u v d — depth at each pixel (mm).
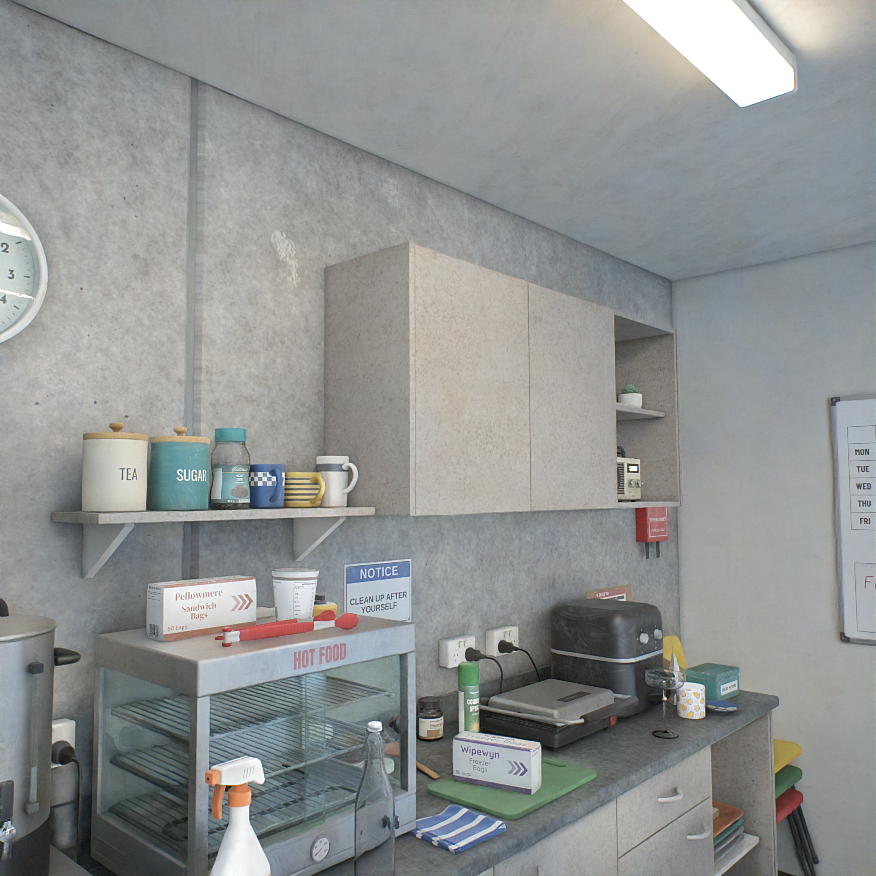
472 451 1920
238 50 1629
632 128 1987
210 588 1405
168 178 1687
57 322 1502
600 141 2060
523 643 2528
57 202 1513
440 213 2334
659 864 1935
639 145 2085
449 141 2056
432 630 2221
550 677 2600
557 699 2073
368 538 2060
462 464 1890
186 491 1503
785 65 1611
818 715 2957
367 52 1639
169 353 1669
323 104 1857
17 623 1175
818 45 1621
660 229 2754
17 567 1428
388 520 2116
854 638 2872
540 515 2632
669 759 1953
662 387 2781
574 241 2872
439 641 2236
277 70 1707
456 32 1569
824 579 2965
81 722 1498
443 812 1592
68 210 1527
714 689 2442
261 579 1811
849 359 2941
